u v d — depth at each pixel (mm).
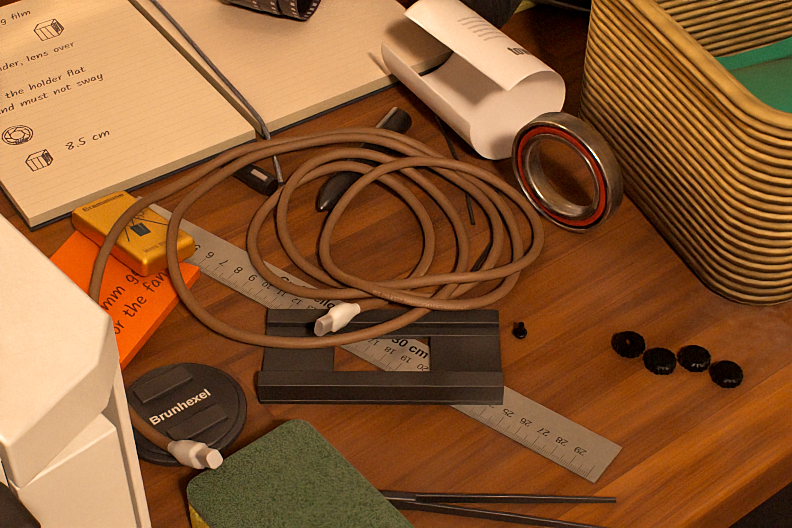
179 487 626
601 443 645
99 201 746
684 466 637
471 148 810
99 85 839
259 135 818
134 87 838
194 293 719
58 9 901
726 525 652
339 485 588
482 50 780
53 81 842
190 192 752
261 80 842
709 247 706
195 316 706
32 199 761
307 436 607
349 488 586
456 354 682
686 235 725
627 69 735
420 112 835
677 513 617
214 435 640
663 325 704
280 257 740
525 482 629
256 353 688
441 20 801
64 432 405
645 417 658
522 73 764
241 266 733
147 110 821
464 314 696
